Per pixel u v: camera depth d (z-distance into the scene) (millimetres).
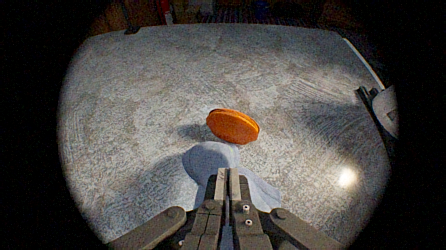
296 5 2518
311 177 274
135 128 335
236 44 532
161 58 488
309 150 304
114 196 252
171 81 422
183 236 69
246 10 2848
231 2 2859
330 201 248
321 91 401
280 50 513
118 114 358
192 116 353
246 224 65
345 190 257
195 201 242
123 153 300
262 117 351
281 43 541
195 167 197
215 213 73
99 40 606
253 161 292
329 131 329
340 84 420
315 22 2626
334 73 448
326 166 285
